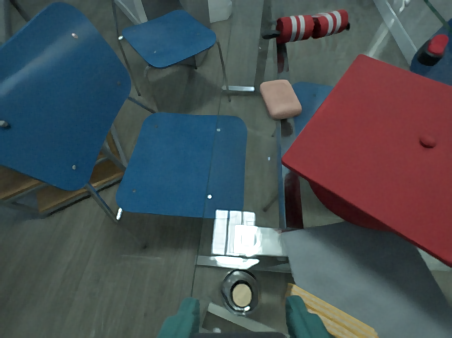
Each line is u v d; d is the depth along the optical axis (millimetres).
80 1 2186
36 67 408
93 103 527
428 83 270
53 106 432
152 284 887
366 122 237
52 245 968
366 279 251
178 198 611
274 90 379
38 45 413
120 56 1699
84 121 501
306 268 257
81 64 495
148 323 820
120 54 1713
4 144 343
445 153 216
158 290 876
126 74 625
